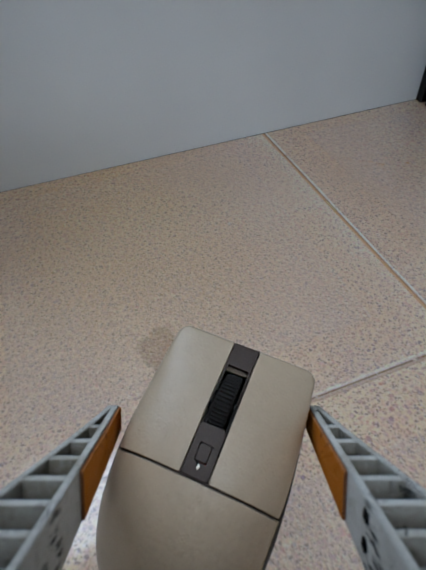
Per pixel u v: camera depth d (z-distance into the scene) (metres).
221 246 0.550
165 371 0.172
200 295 0.496
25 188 0.649
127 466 0.159
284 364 0.172
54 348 0.453
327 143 0.709
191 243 0.556
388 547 0.097
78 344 0.455
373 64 0.723
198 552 0.146
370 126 0.742
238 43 0.622
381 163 0.665
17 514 0.109
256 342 0.450
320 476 0.359
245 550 0.148
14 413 0.405
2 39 0.521
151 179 0.655
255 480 0.152
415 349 0.439
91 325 0.472
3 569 0.087
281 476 0.155
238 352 0.174
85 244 0.560
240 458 0.154
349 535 0.329
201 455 0.154
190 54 0.609
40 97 0.578
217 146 0.713
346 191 0.620
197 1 0.568
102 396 0.414
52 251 0.553
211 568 0.146
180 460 0.154
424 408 0.396
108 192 0.635
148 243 0.558
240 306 0.483
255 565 0.152
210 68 0.632
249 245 0.550
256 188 0.631
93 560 0.323
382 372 0.422
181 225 0.580
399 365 0.427
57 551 0.109
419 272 0.510
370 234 0.557
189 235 0.566
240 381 0.167
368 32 0.682
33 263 0.539
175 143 0.691
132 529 0.151
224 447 0.155
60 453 0.139
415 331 0.454
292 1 0.610
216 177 0.653
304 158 0.681
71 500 0.119
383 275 0.508
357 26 0.669
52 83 0.571
